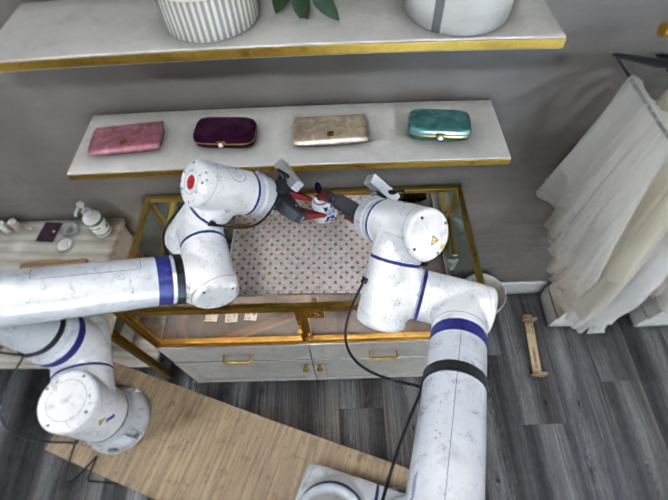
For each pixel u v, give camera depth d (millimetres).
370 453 1916
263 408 2038
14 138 1287
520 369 2106
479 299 739
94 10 895
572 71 1129
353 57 1084
